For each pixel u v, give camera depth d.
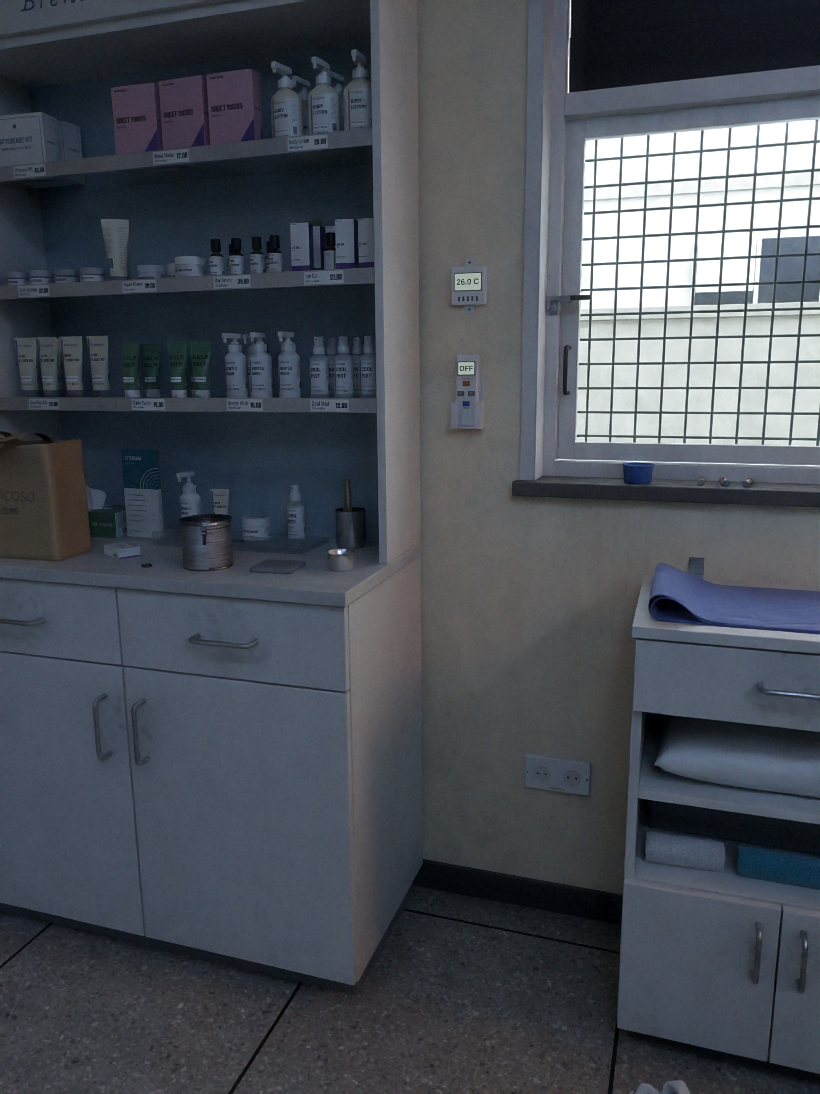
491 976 1.821
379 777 1.765
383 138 1.581
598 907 1.993
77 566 1.737
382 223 1.601
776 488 1.700
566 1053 1.614
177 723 1.703
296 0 1.568
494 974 1.827
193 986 1.799
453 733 2.037
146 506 1.999
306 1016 1.712
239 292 1.957
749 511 1.725
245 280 1.711
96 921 1.884
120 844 1.816
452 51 1.730
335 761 1.602
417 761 2.023
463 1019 1.701
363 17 1.639
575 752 1.948
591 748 1.933
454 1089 1.535
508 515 1.887
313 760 1.617
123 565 1.742
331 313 1.896
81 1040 1.656
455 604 1.969
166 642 1.672
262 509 2.050
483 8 1.696
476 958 1.877
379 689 1.734
